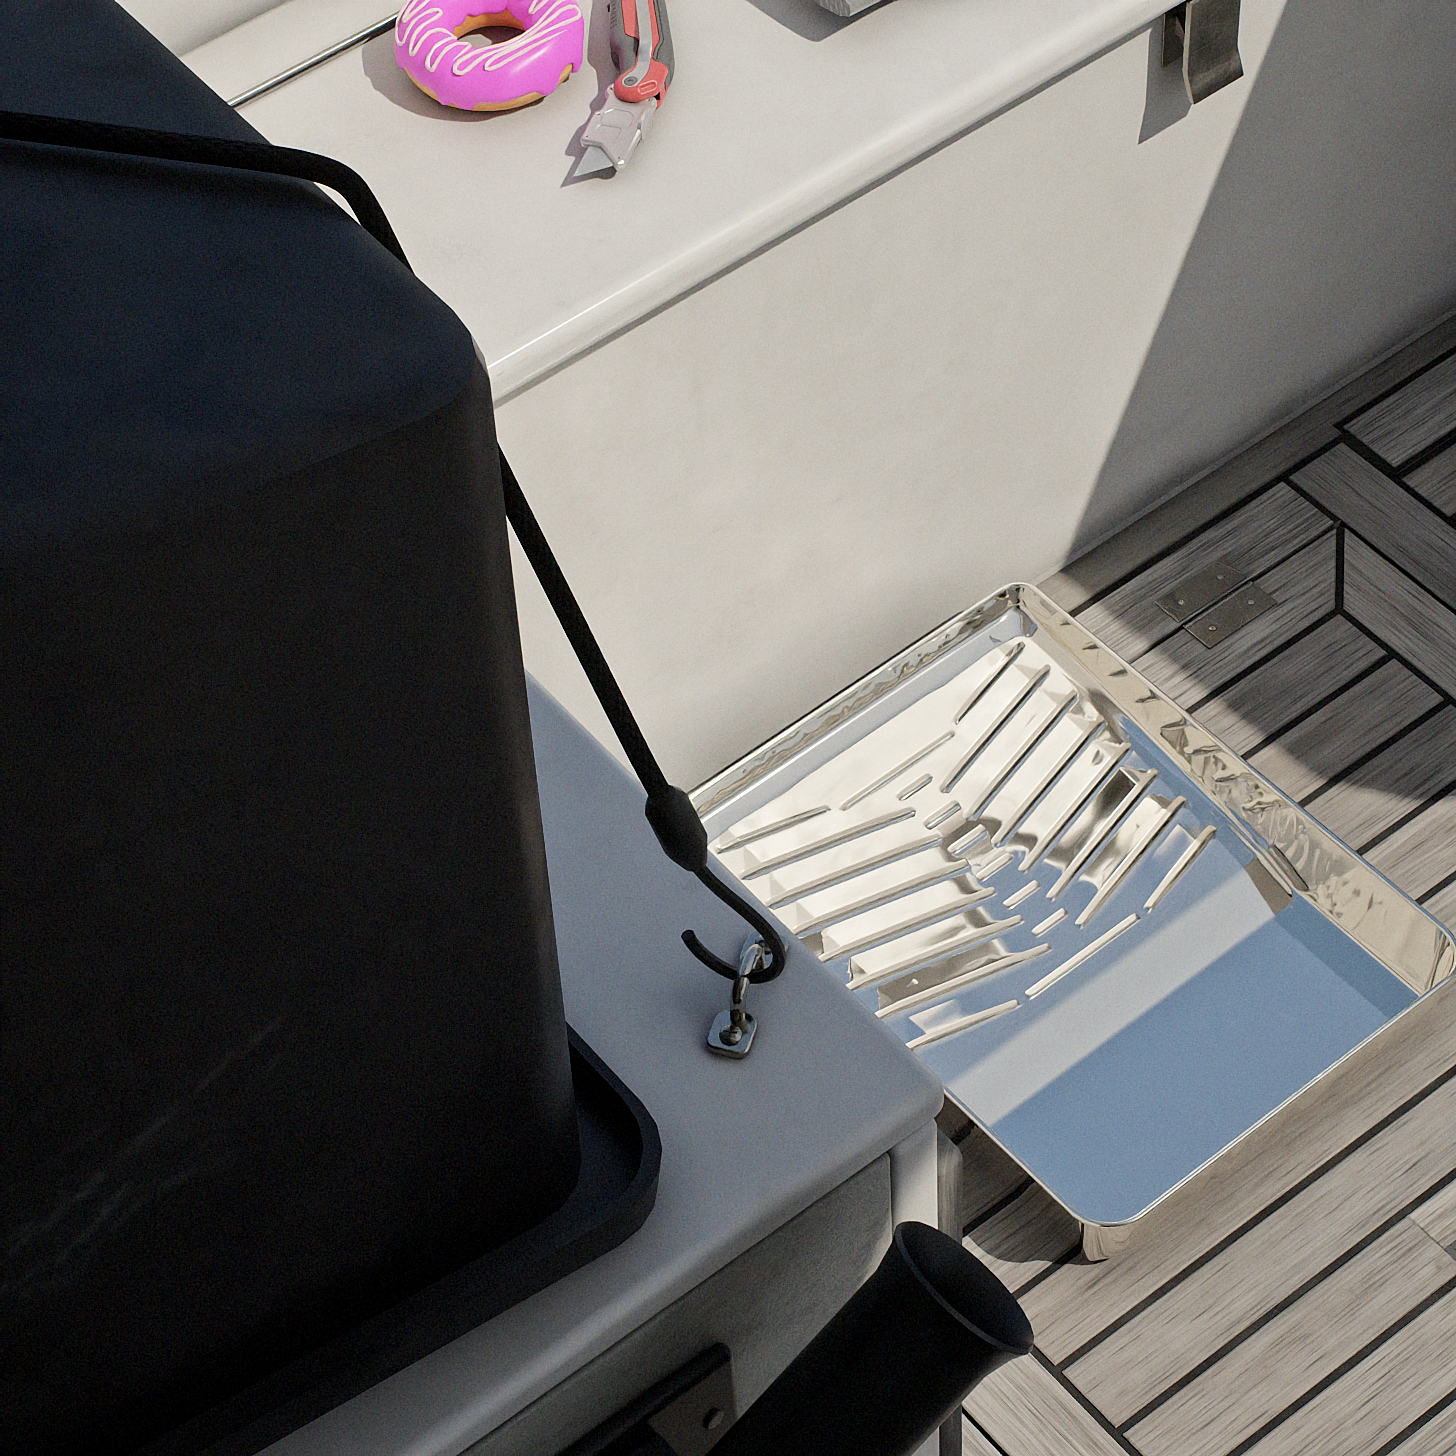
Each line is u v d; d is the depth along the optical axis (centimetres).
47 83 92.9
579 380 190.8
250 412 84.3
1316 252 231.2
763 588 214.1
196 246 88.6
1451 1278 200.7
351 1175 98.7
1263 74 214.8
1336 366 241.9
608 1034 111.9
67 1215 91.9
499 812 94.6
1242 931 215.9
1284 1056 210.2
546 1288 106.2
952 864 217.5
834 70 195.1
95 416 83.7
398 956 95.0
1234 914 216.4
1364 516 237.0
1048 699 224.4
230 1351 99.5
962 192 202.6
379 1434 103.4
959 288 208.1
